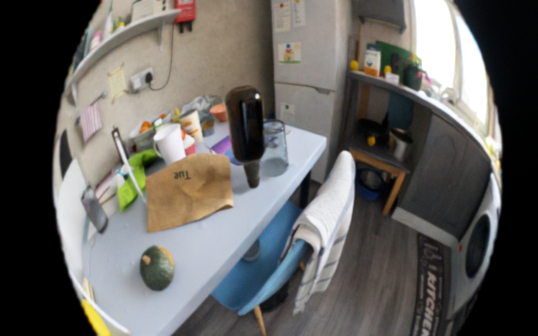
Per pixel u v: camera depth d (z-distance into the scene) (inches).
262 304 26.68
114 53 12.69
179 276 7.65
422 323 15.02
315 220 6.57
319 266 7.31
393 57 34.08
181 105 33.73
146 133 17.88
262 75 55.46
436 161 25.31
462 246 17.15
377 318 22.56
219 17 32.16
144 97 24.25
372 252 35.73
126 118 21.55
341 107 48.43
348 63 41.95
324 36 31.54
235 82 46.35
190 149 17.59
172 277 6.97
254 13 40.92
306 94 43.03
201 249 9.31
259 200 12.62
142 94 23.53
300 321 26.06
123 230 9.34
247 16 39.39
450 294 13.70
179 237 9.85
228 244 9.72
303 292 9.43
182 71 30.56
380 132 46.99
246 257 19.94
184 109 28.83
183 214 11.40
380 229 40.60
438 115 21.38
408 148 32.90
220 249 9.41
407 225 39.17
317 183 58.23
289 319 26.60
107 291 4.23
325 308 27.55
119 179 12.05
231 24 36.35
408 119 43.35
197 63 33.23
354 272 32.75
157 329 4.59
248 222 11.06
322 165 50.84
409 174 35.18
